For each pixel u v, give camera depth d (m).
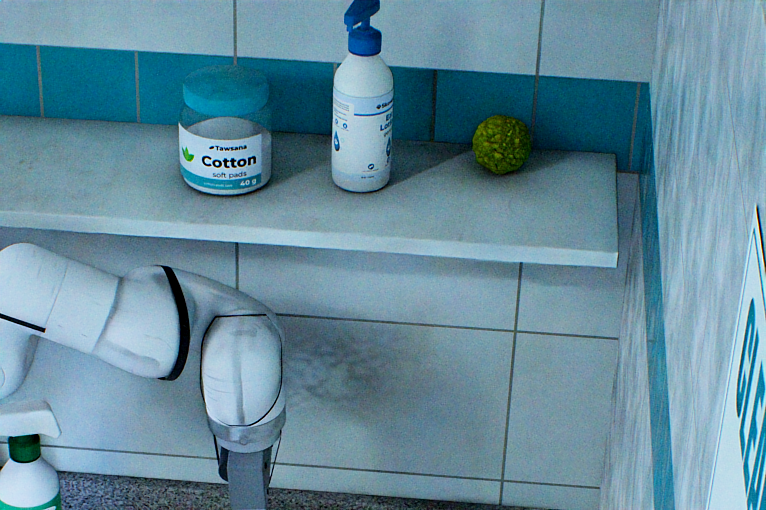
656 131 1.834
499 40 1.960
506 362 2.179
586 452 2.238
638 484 1.742
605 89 1.979
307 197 1.931
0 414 2.112
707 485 1.227
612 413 2.152
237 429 1.940
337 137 1.915
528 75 1.978
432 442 2.252
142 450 2.300
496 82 1.986
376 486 2.296
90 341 1.884
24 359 1.920
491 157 1.947
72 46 2.010
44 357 2.237
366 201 1.927
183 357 1.895
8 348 1.902
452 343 2.172
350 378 2.212
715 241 1.283
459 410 2.223
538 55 1.965
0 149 2.000
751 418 1.042
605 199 1.940
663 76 1.799
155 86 2.027
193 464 2.304
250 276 2.148
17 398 2.274
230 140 1.888
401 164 1.989
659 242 1.712
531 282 2.117
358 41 1.858
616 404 2.100
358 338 2.180
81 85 2.034
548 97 1.990
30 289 1.858
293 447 2.276
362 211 1.911
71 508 2.330
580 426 2.219
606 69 1.966
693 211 1.439
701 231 1.373
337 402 2.233
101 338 1.881
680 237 1.524
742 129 1.182
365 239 1.877
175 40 1.995
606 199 1.940
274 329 1.950
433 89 1.998
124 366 1.902
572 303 2.127
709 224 1.326
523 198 1.938
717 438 1.184
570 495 2.276
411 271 2.124
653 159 1.845
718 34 1.355
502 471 2.266
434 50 1.973
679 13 1.678
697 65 1.488
